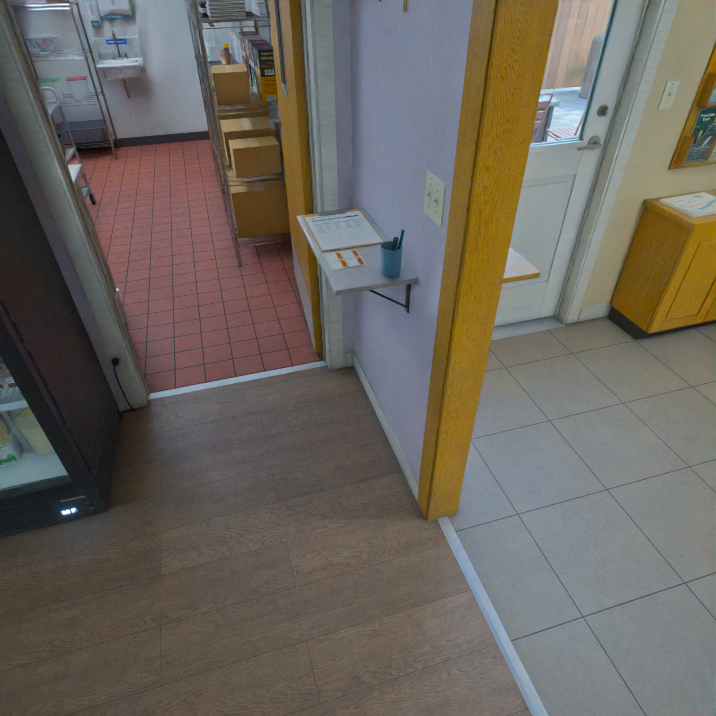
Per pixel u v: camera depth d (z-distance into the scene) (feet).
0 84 5.158
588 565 5.898
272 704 4.846
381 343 6.920
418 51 4.193
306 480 6.902
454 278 4.279
